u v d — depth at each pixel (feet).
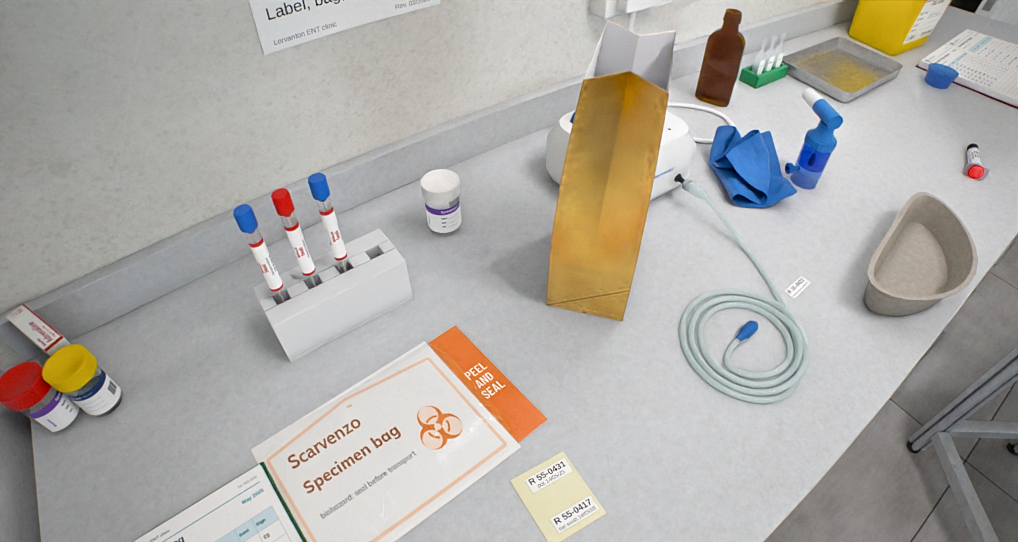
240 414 1.593
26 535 1.408
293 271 1.729
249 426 1.567
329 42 1.791
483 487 1.457
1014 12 5.279
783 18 3.325
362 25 1.824
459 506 1.420
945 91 3.136
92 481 1.422
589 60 2.618
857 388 1.650
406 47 1.988
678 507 1.412
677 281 1.968
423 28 1.978
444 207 2.241
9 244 1.507
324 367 1.715
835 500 4.250
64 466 1.449
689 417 1.597
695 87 2.978
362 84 1.977
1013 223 2.231
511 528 1.381
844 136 2.685
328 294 1.663
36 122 1.367
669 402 1.633
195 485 1.433
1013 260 6.244
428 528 1.378
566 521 1.388
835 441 1.526
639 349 1.767
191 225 1.889
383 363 1.729
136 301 1.852
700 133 2.644
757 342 1.781
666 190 2.249
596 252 1.660
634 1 2.291
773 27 3.315
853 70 3.258
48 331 1.488
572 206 1.556
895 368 1.698
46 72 1.313
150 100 1.535
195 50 1.530
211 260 1.962
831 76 3.173
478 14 2.080
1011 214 2.277
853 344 1.769
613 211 1.546
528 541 1.357
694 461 1.501
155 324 1.824
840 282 1.968
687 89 2.958
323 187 1.480
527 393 1.658
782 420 1.581
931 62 3.321
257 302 1.897
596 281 1.735
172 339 1.780
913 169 2.503
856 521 4.116
